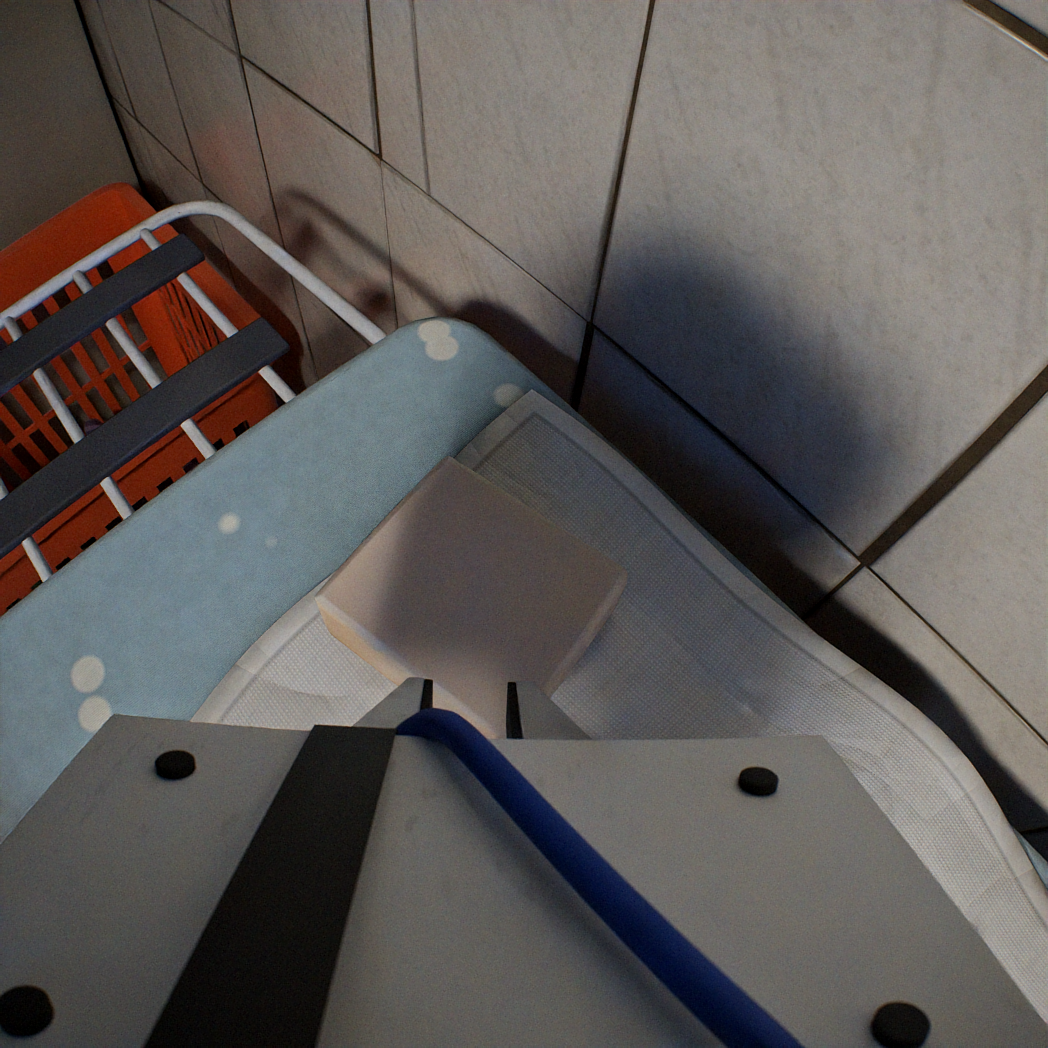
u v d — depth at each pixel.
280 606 0.271
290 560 0.279
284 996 0.057
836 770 0.117
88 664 0.254
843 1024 0.066
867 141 0.187
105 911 0.074
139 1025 0.060
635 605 0.279
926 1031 0.062
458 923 0.081
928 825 0.247
